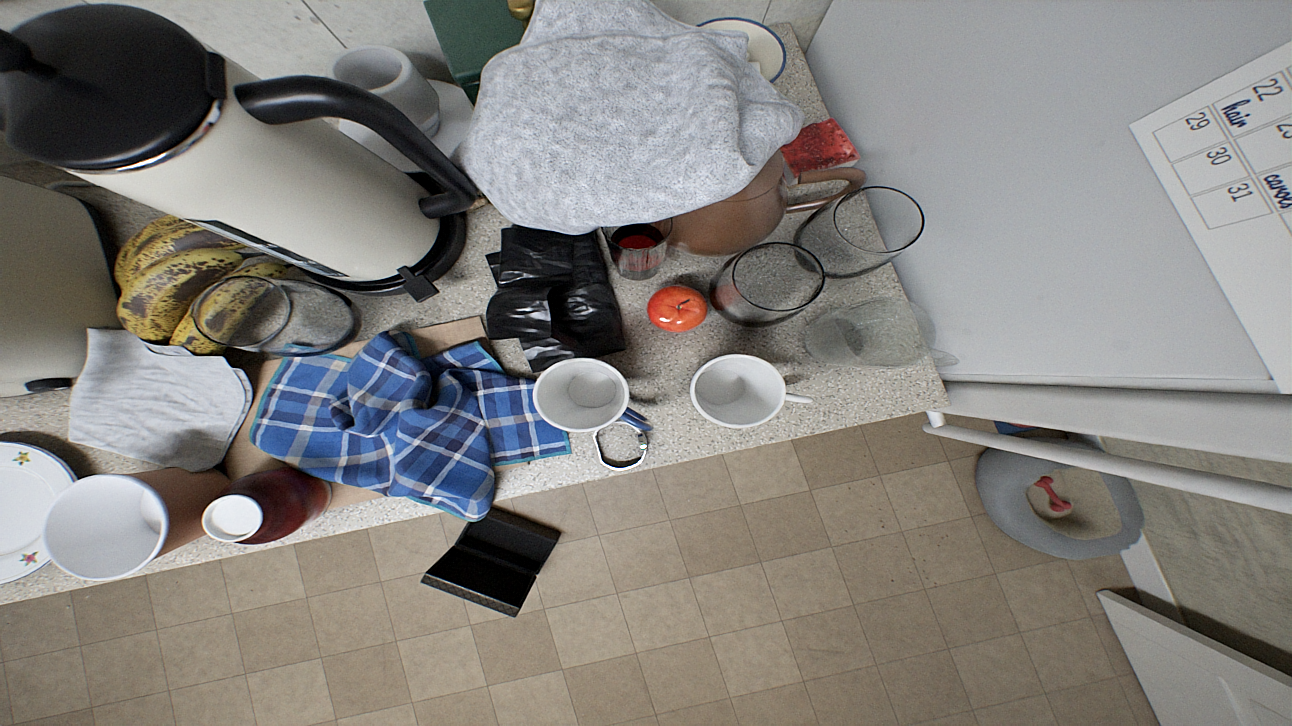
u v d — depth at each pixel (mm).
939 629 1217
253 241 271
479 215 407
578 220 284
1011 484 1147
